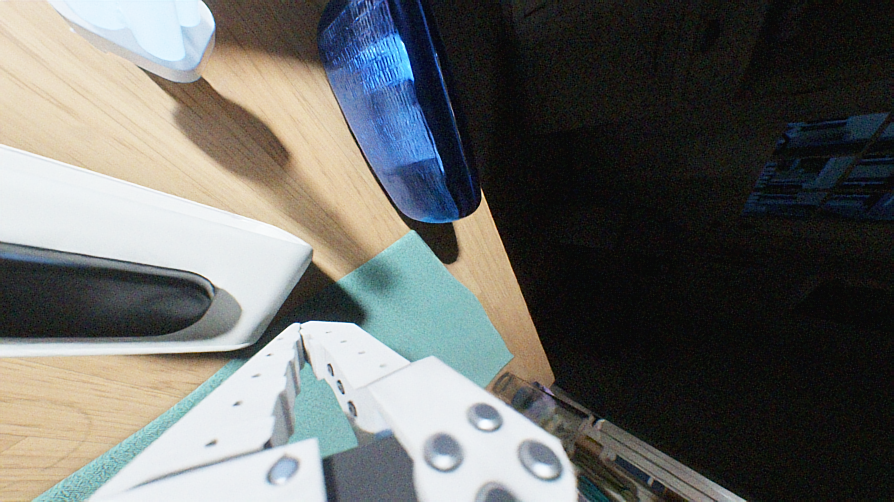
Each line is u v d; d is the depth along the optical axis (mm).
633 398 2201
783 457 1675
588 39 1048
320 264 191
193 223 69
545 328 2736
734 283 2028
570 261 2822
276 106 143
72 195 55
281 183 158
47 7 94
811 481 1565
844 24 964
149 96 115
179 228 67
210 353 166
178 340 77
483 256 313
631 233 1573
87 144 109
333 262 196
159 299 64
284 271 89
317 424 238
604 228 1677
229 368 172
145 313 63
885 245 1353
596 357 2579
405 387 50
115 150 114
